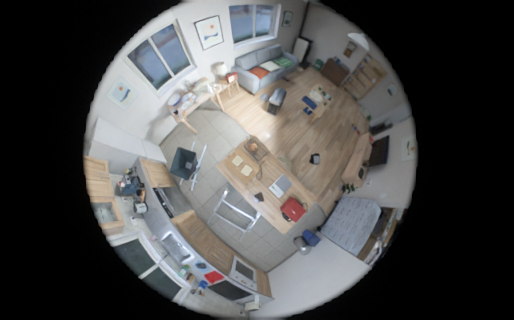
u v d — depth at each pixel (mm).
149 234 923
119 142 903
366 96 2102
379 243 767
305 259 1269
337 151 2183
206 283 782
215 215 1913
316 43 2119
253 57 1993
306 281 780
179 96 1639
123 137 1041
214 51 1477
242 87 2614
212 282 789
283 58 2375
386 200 716
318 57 2576
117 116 857
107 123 687
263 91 2571
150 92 1196
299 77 2749
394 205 526
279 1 718
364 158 1626
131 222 766
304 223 1838
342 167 2089
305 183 2038
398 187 571
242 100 2503
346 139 2256
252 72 2090
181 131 2342
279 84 2643
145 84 1038
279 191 1146
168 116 1925
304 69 2874
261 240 1780
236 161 1203
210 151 2214
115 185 835
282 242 1753
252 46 1881
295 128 2316
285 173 1213
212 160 2170
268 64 2167
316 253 1222
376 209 851
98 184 396
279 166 1232
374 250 745
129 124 1182
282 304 514
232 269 1081
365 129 2345
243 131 2306
